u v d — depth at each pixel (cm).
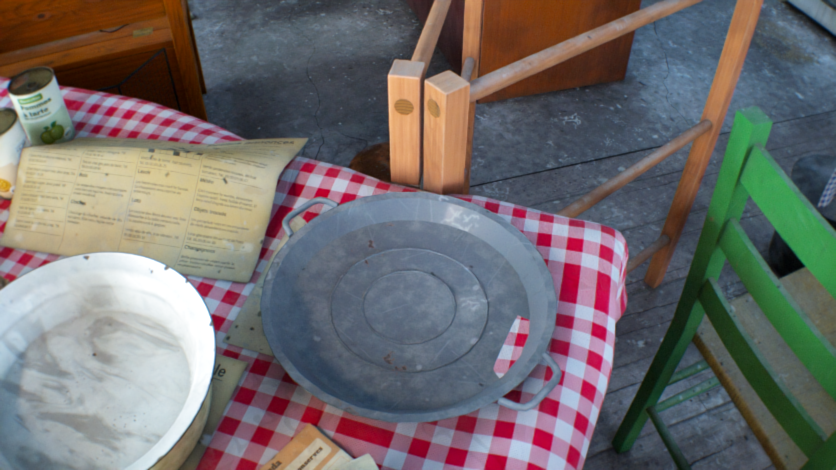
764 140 76.6
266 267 76.4
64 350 64.8
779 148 216.4
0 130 78.9
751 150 77.1
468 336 69.3
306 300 72.4
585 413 63.6
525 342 68.3
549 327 67.2
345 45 259.5
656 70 249.1
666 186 201.1
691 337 108.3
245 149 86.8
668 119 226.2
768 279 78.9
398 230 80.1
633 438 134.5
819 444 76.6
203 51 258.1
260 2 288.2
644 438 141.5
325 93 235.3
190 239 78.3
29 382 61.8
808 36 277.0
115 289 67.8
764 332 107.3
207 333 61.0
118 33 186.7
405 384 65.1
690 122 225.3
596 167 207.1
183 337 65.3
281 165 84.2
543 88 234.6
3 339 62.6
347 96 233.9
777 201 73.3
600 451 139.8
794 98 239.2
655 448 139.6
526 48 220.0
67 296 67.0
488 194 198.1
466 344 68.6
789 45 269.6
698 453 138.2
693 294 99.4
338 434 61.7
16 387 61.3
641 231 187.3
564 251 76.5
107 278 67.2
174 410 60.5
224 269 76.0
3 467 53.8
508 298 72.9
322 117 225.0
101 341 65.8
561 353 66.9
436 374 66.0
